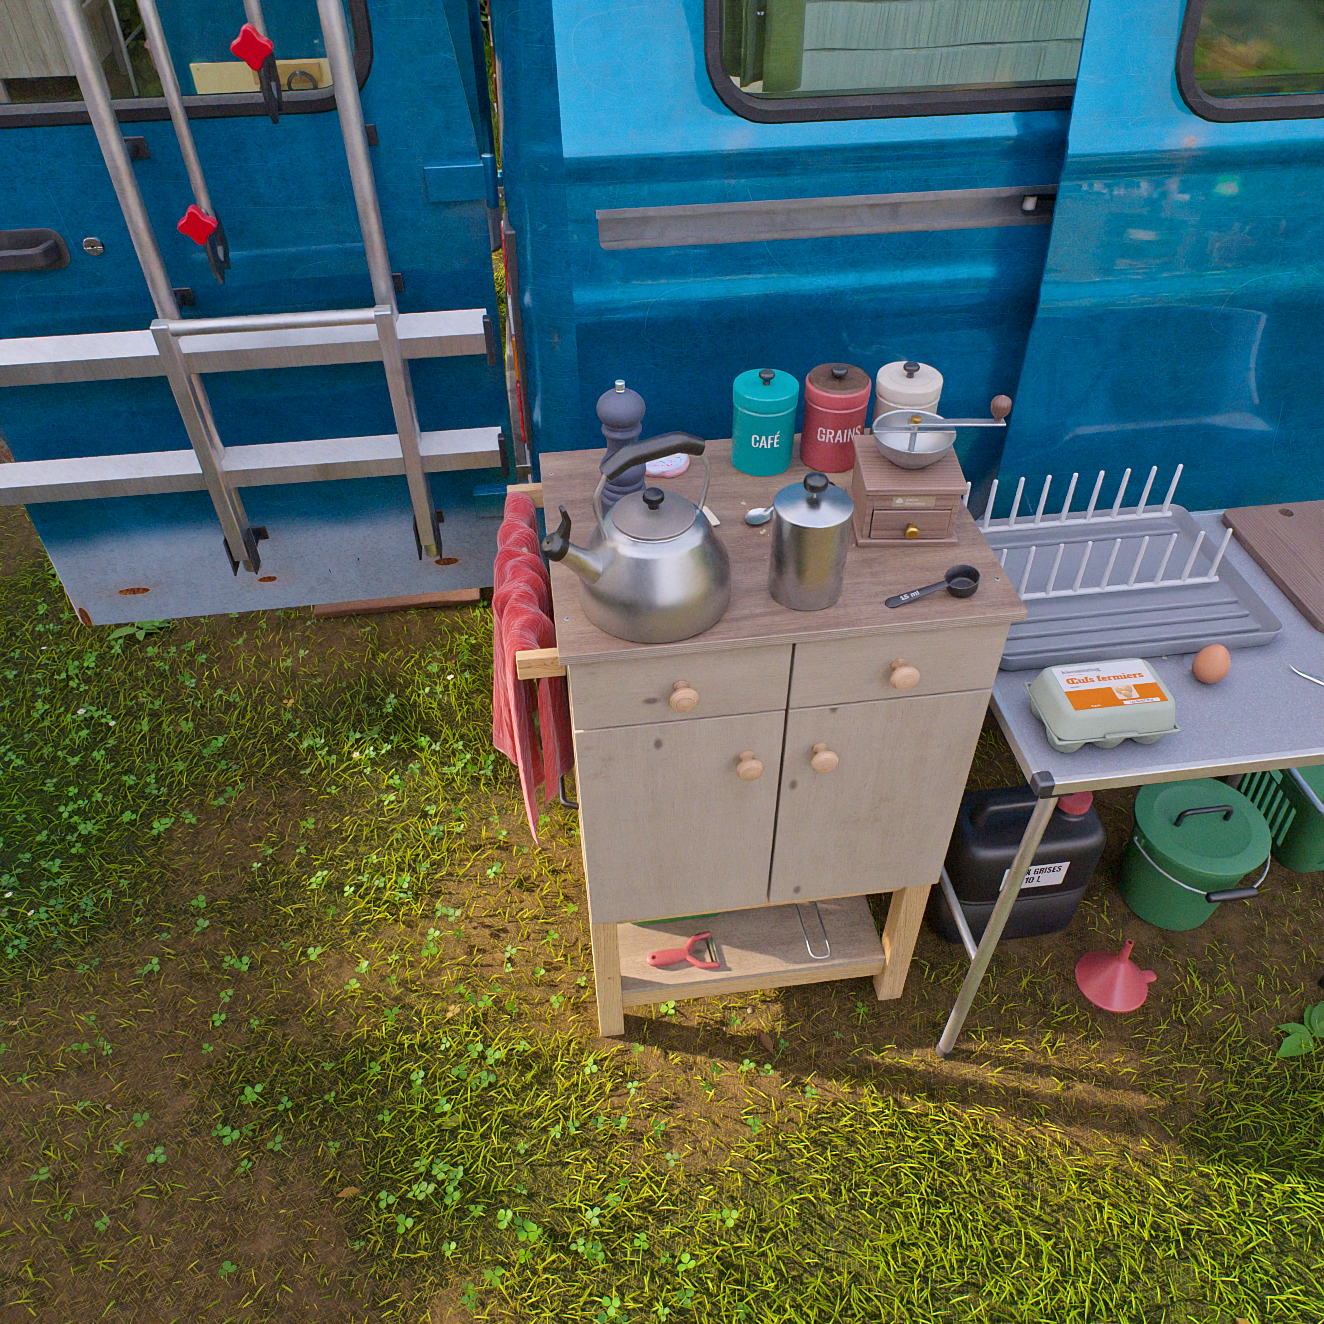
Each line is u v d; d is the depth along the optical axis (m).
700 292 1.513
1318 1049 1.777
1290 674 1.413
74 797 2.203
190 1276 1.549
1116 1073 1.764
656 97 1.368
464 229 1.574
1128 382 1.618
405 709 2.383
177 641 2.552
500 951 1.936
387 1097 1.740
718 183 1.434
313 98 1.430
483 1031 1.823
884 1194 1.627
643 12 1.314
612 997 1.733
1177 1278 1.541
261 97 1.423
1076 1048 1.796
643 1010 1.850
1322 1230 1.581
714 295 1.518
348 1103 1.733
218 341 1.535
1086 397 1.625
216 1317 1.510
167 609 1.936
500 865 2.047
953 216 1.530
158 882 2.049
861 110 1.403
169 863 2.081
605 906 1.527
